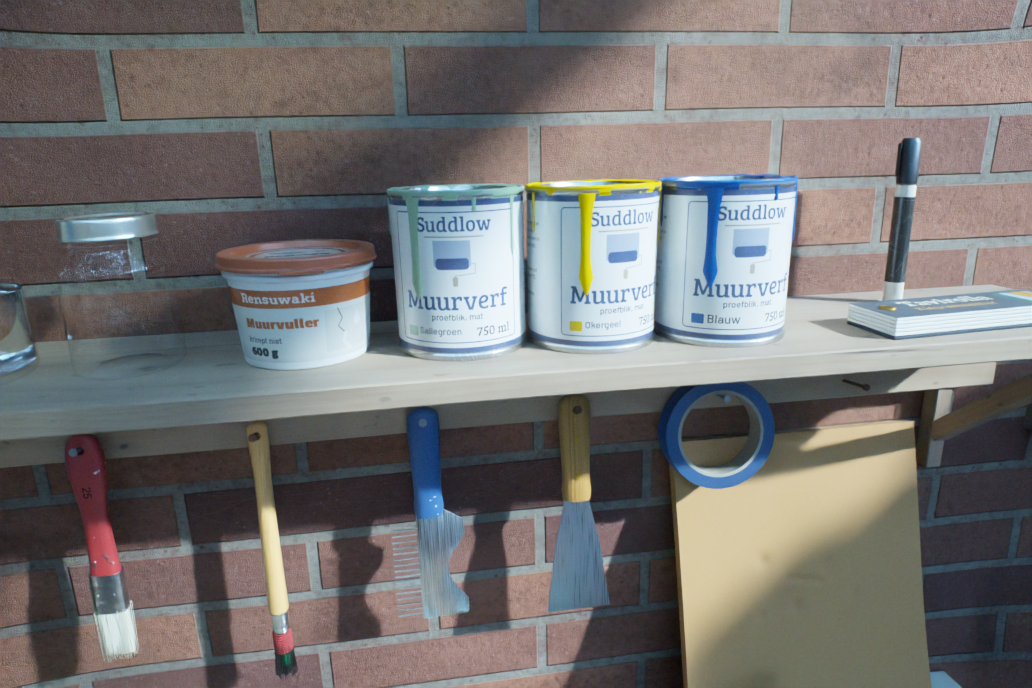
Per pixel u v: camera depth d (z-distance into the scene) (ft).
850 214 2.022
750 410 2.004
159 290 1.780
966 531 2.414
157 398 1.317
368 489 2.019
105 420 1.295
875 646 2.185
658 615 2.302
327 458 1.974
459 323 1.472
